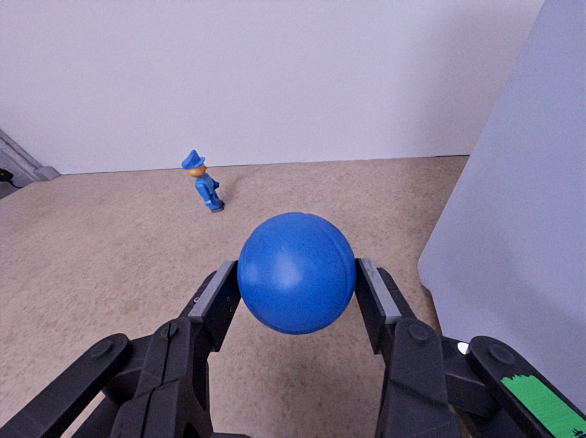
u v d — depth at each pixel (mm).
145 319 185
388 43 244
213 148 381
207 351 72
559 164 65
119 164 438
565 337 60
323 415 124
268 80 289
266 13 237
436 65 253
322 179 327
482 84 261
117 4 246
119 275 228
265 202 299
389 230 230
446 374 51
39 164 464
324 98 297
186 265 227
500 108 93
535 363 69
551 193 67
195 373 66
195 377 66
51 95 342
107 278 226
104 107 347
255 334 165
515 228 81
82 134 393
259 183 341
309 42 252
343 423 121
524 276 76
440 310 140
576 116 61
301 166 368
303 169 359
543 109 71
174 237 265
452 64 250
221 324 80
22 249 284
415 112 295
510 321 81
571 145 62
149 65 292
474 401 51
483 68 249
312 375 140
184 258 235
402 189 283
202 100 320
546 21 71
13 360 170
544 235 69
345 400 128
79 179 449
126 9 249
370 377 136
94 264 245
